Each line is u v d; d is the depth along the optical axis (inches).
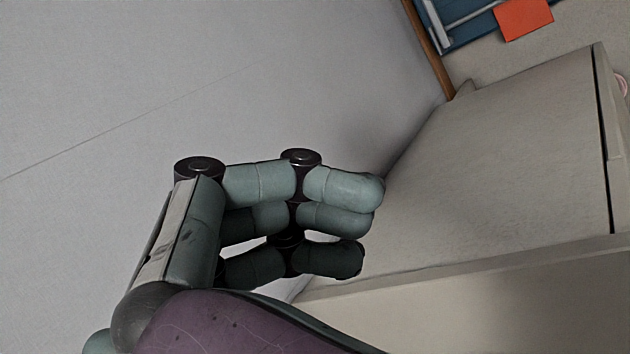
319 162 6.01
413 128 39.03
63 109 16.15
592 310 15.14
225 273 6.22
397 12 43.97
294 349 2.93
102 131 17.04
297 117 26.69
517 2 38.57
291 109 26.46
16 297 13.45
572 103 27.18
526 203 19.43
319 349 2.94
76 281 14.85
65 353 14.02
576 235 15.81
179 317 3.22
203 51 22.31
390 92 37.54
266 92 25.14
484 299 16.76
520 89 35.31
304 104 27.61
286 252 6.53
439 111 42.08
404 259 20.36
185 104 20.48
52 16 16.83
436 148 32.54
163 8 21.11
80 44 17.37
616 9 40.58
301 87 27.88
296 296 22.06
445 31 41.05
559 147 22.71
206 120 21.17
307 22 30.61
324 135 28.31
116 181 16.90
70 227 15.19
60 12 17.11
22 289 13.63
